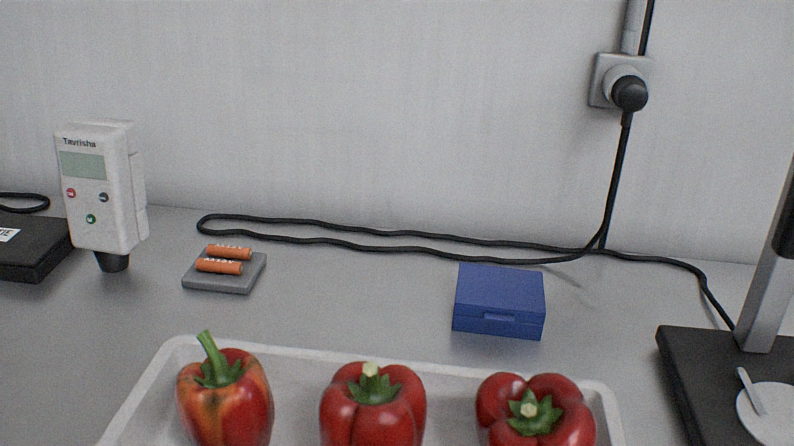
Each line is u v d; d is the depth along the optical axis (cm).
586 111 75.9
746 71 71.6
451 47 74.2
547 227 83.2
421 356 61.8
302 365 54.0
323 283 72.0
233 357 47.6
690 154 76.8
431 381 53.4
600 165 78.7
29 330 60.8
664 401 57.6
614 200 80.7
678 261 79.9
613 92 68.8
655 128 75.9
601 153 78.0
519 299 65.2
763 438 49.6
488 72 75.0
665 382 60.0
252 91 78.9
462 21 72.7
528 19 71.8
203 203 86.7
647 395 58.3
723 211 79.7
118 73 79.5
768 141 75.0
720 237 81.3
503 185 81.2
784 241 41.2
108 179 64.2
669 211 80.5
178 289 69.1
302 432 51.5
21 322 61.8
